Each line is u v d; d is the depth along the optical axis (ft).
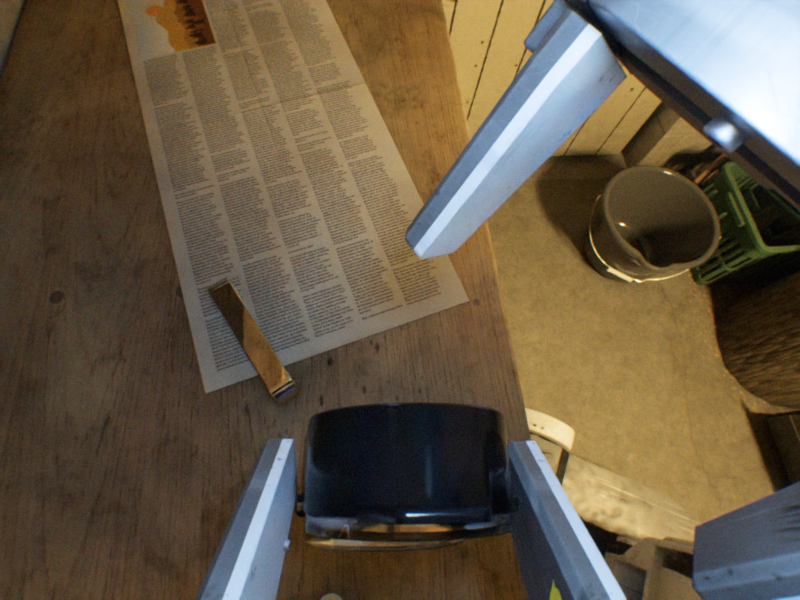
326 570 1.072
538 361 4.196
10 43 1.677
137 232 1.385
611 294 4.512
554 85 0.259
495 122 0.289
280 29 1.757
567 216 4.841
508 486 0.318
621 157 5.202
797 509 0.272
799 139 0.173
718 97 0.187
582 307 4.437
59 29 1.696
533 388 4.094
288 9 1.804
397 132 1.599
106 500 1.099
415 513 0.230
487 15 3.347
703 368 4.269
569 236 4.745
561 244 4.701
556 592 0.287
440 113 1.646
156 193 1.443
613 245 4.031
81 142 1.501
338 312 1.320
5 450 1.127
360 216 1.450
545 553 0.311
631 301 4.496
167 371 1.229
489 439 0.313
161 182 1.454
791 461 3.696
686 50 0.190
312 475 0.321
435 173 1.540
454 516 0.231
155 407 1.191
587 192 4.981
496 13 3.338
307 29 1.766
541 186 4.973
